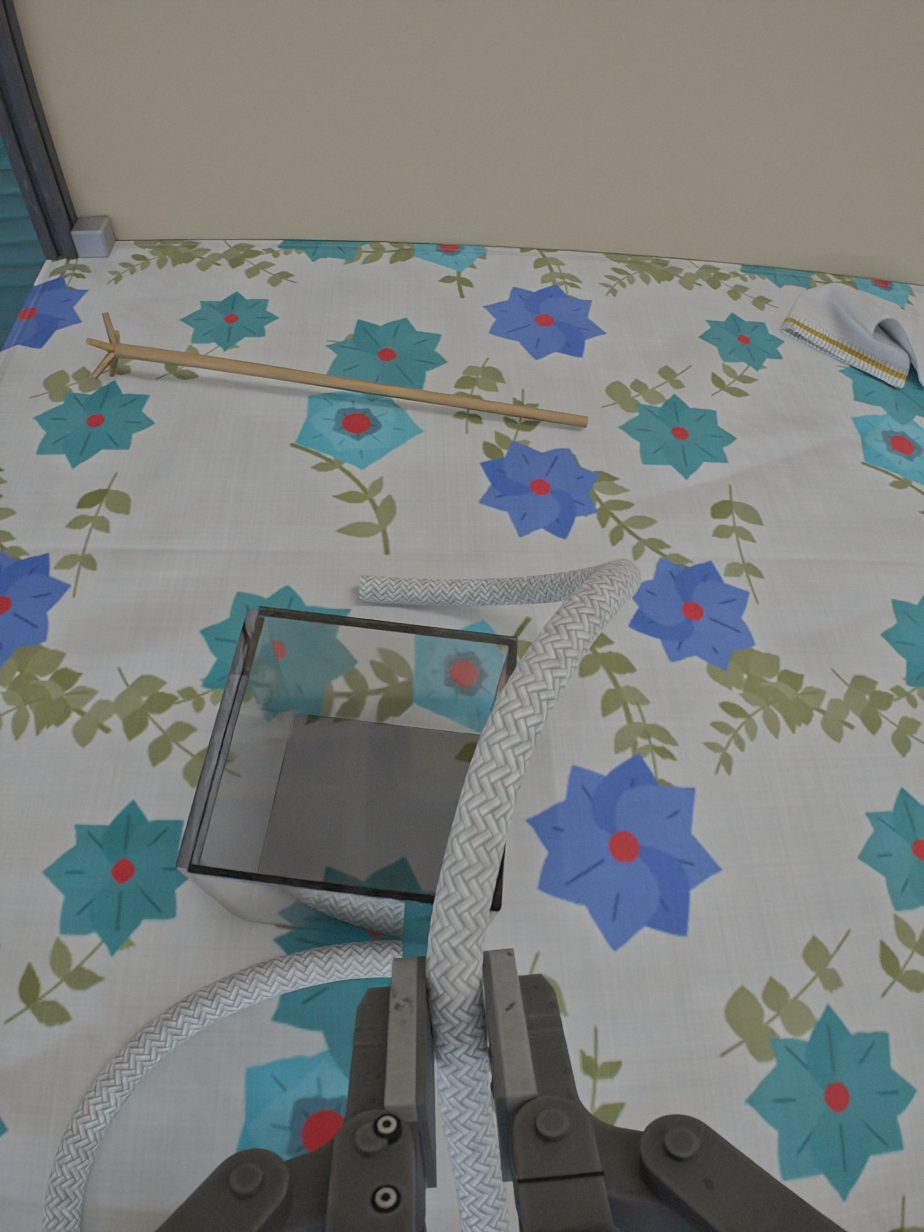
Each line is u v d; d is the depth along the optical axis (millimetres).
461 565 316
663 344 405
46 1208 180
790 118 373
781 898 251
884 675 302
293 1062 215
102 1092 197
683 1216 91
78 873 239
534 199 417
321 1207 98
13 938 226
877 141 381
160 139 375
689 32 337
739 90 361
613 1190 98
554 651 152
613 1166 101
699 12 328
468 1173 144
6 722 265
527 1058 118
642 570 321
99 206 405
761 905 249
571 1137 102
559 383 381
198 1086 210
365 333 392
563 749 275
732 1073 221
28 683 274
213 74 348
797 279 452
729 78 356
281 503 327
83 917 232
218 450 341
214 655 286
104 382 360
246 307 397
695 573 323
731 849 259
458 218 426
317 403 361
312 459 342
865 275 460
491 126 379
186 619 293
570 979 234
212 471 334
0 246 652
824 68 348
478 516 331
